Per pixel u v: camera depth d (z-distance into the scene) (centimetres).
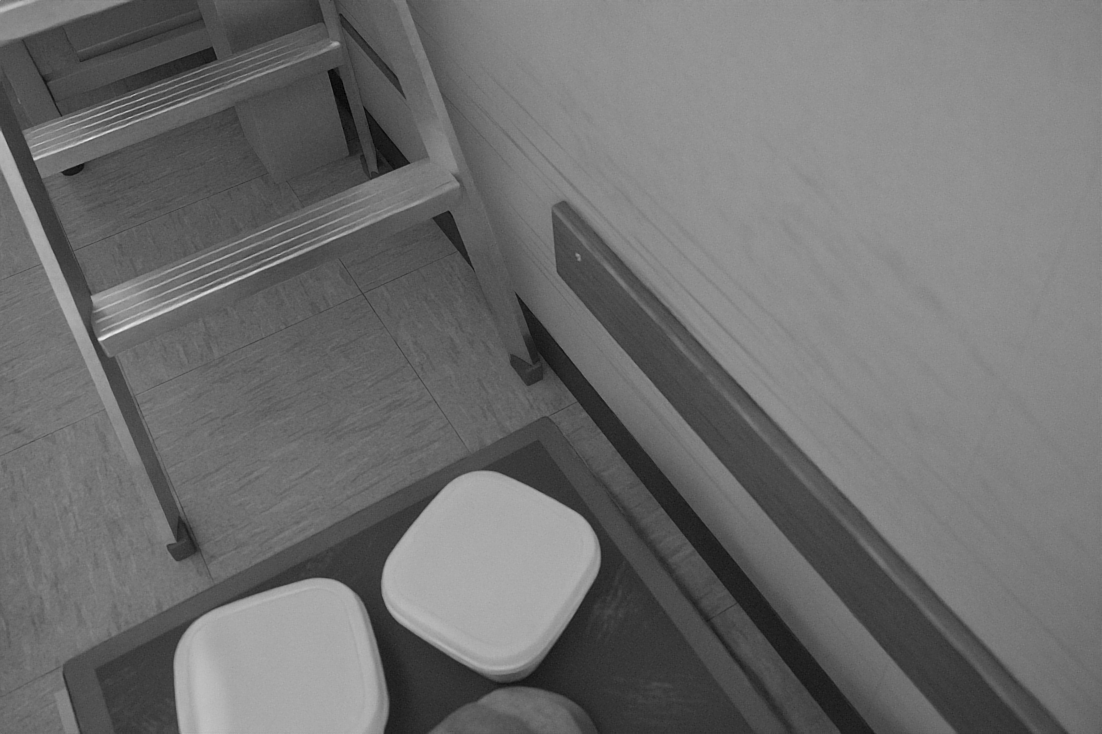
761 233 70.6
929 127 52.2
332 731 74.3
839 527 75.2
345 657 77.8
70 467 121.1
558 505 85.2
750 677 99.7
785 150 64.0
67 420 125.7
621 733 79.7
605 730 80.0
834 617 86.9
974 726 70.6
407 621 80.6
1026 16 44.3
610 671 83.0
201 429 123.4
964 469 62.1
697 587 106.1
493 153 111.4
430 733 74.1
